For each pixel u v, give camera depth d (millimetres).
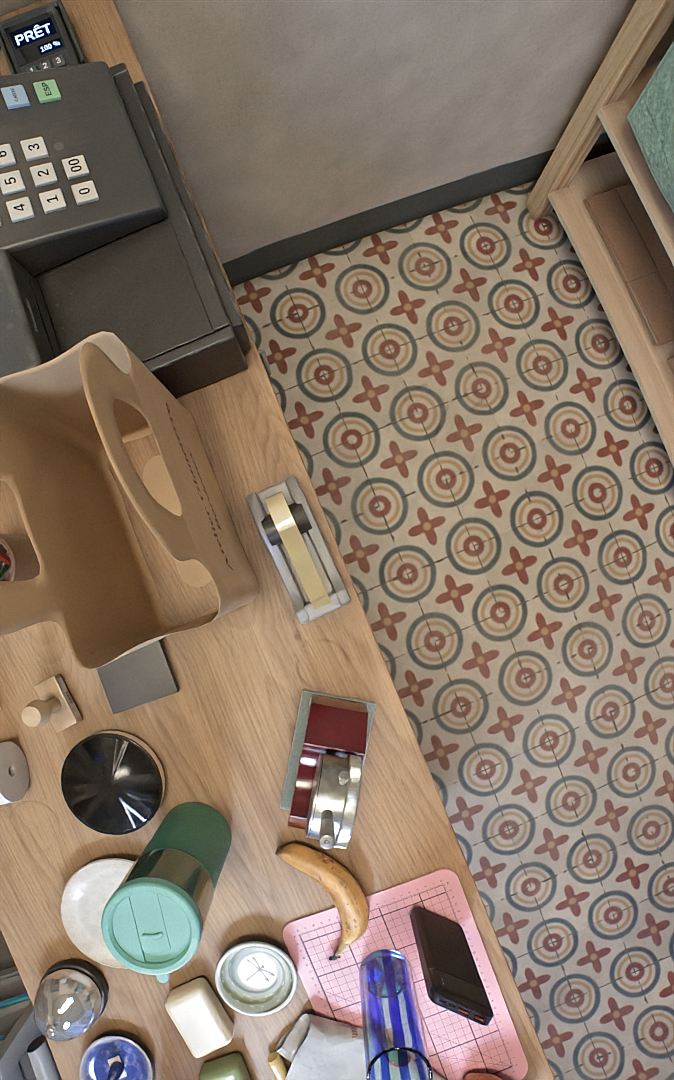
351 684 630
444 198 1528
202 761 626
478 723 1537
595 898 1516
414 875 621
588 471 1563
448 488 1562
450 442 1567
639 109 1030
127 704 611
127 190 520
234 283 1570
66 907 605
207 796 625
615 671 1542
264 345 1577
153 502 326
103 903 613
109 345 425
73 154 513
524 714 1538
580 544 1556
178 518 378
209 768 626
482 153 1370
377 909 616
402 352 1577
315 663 630
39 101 513
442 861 621
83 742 604
